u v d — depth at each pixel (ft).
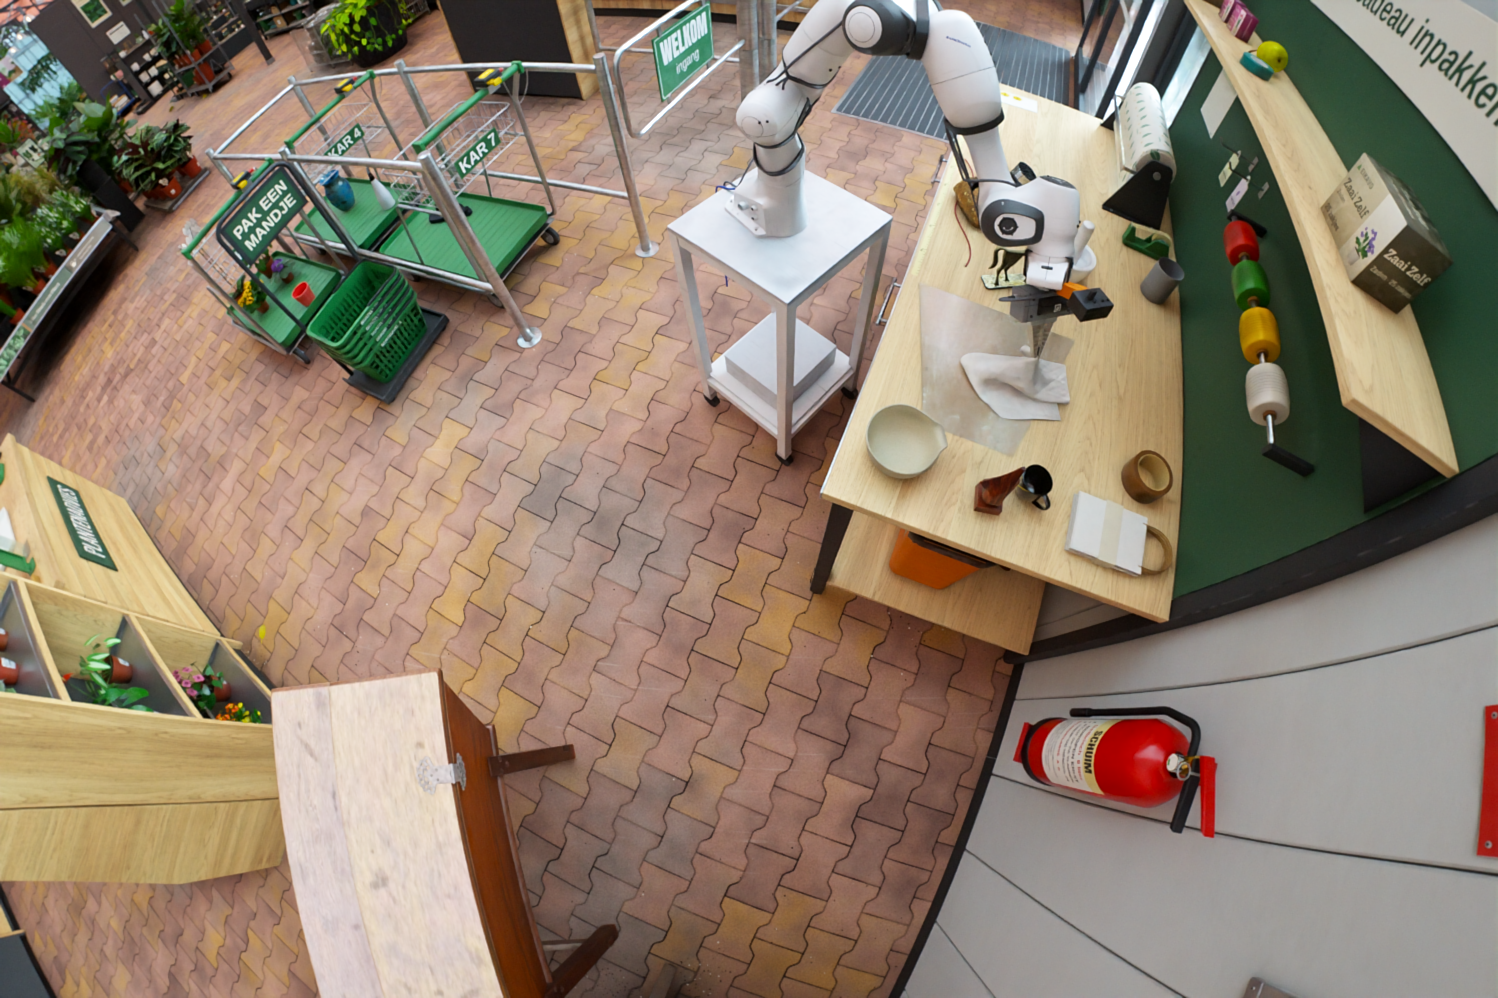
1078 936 2.309
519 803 4.855
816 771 5.098
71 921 2.755
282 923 3.775
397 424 6.766
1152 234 4.078
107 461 6.508
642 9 12.096
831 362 6.173
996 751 4.929
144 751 2.484
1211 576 2.575
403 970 2.109
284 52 16.009
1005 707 5.228
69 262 7.388
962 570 4.336
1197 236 3.785
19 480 3.077
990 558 3.088
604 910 4.414
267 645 5.358
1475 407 1.009
